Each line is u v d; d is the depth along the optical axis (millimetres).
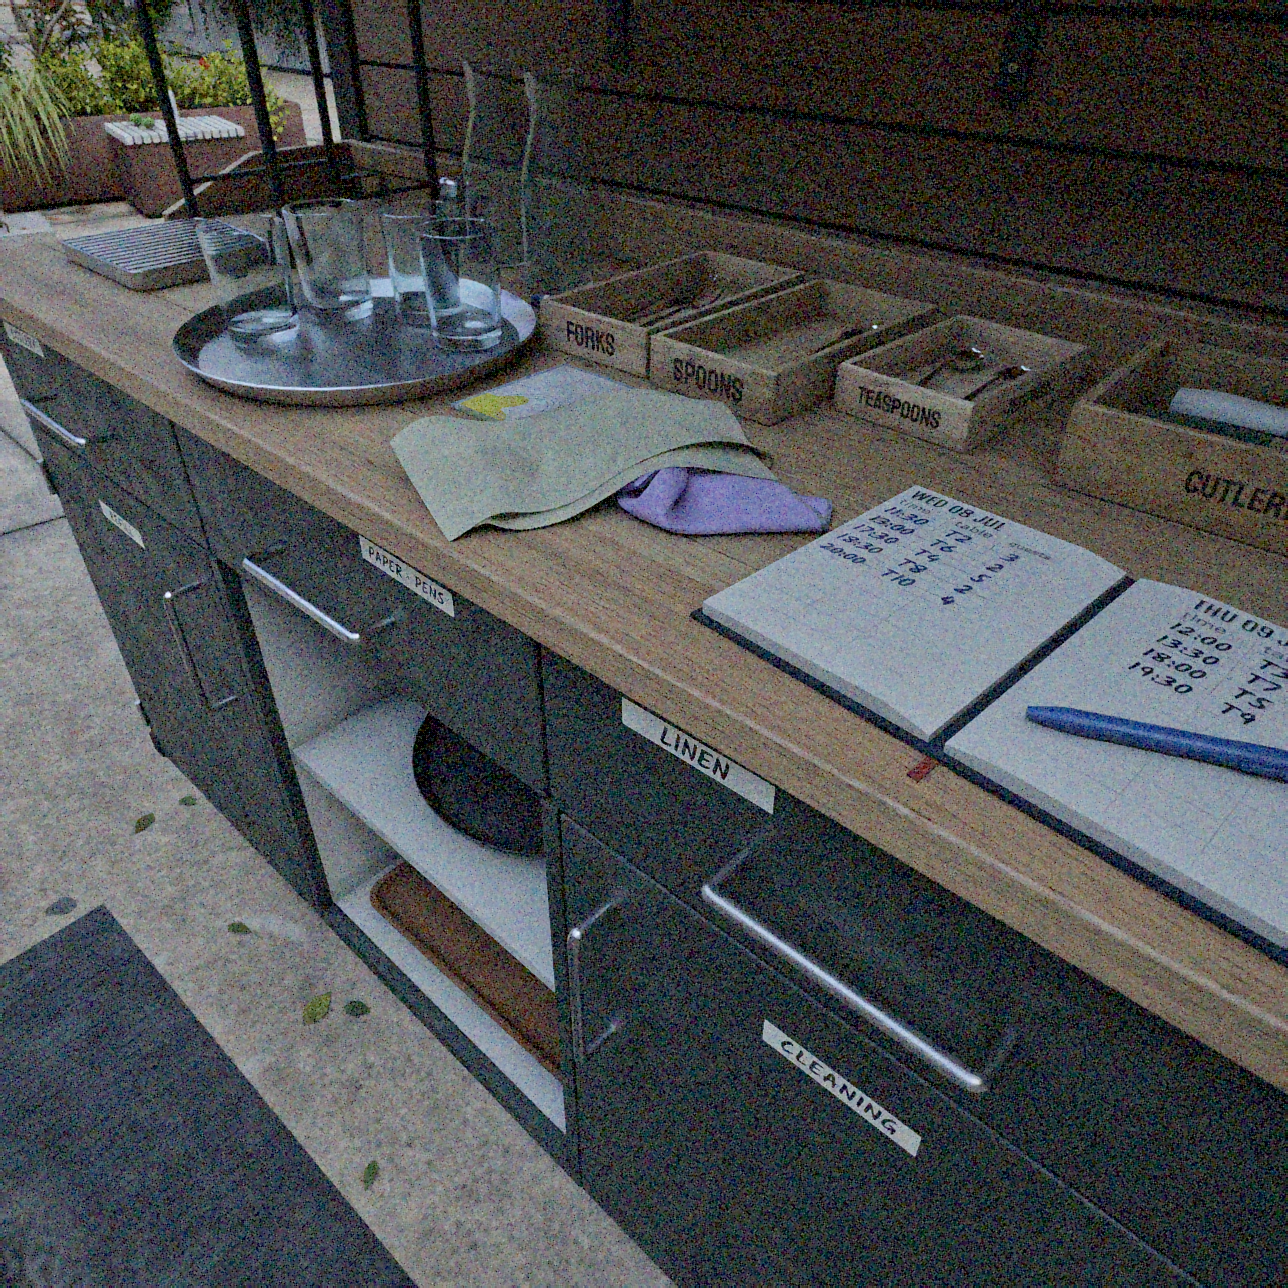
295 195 1352
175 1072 1248
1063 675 459
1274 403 691
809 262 944
